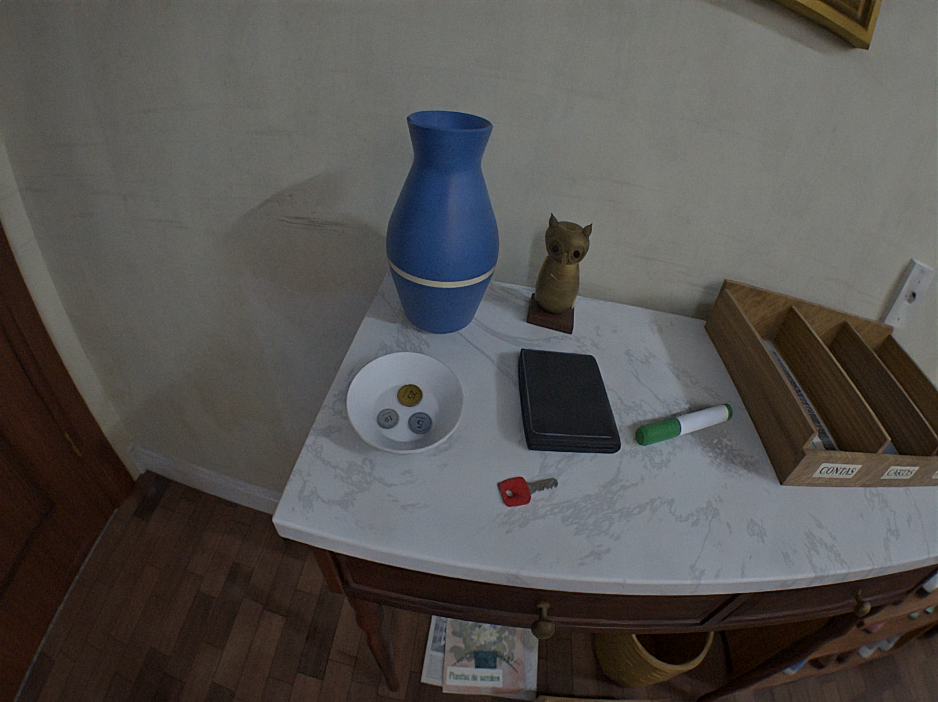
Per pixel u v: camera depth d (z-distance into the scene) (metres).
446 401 0.352
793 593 0.310
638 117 0.429
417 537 0.270
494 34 0.397
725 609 0.326
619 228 0.508
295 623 0.836
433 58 0.417
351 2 0.385
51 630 0.609
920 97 0.327
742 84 0.386
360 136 0.474
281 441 0.849
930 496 0.314
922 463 0.301
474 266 0.383
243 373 0.739
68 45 0.389
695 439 0.366
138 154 0.495
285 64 0.426
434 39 0.405
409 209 0.367
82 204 0.549
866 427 0.326
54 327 0.685
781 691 0.758
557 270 0.442
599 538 0.283
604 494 0.313
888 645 0.725
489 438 0.345
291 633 0.816
